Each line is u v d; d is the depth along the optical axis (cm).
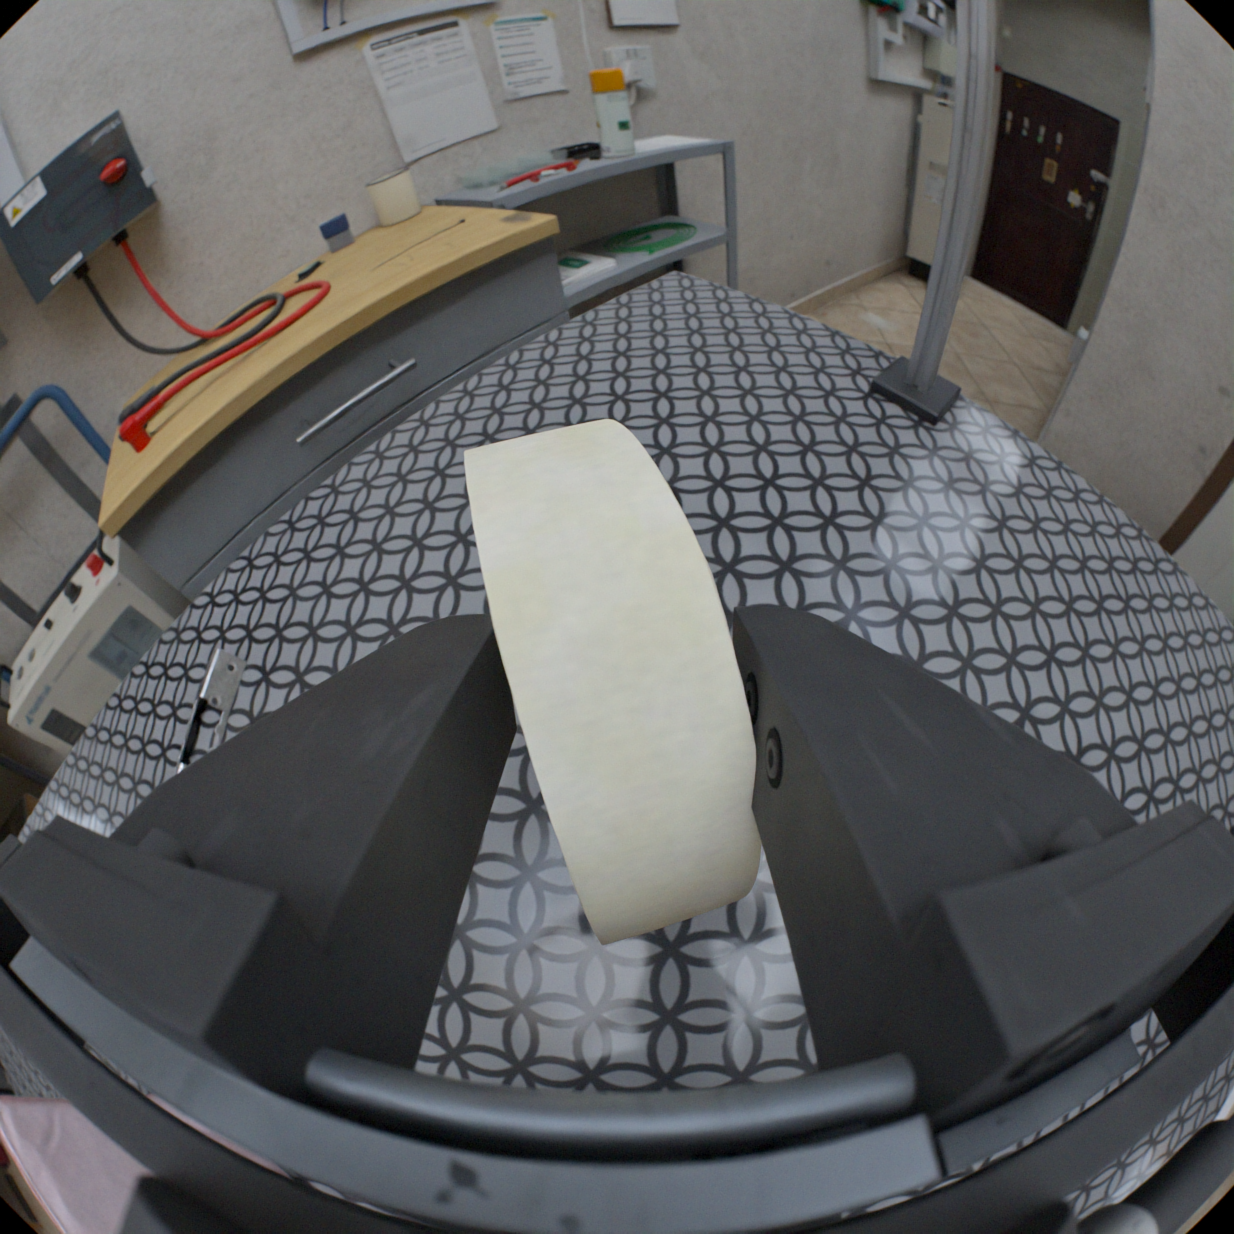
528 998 18.7
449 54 50.4
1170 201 24.2
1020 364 157.5
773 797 6.6
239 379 43.5
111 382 52.9
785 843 5.9
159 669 30.9
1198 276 28.9
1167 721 18.7
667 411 35.8
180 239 47.0
